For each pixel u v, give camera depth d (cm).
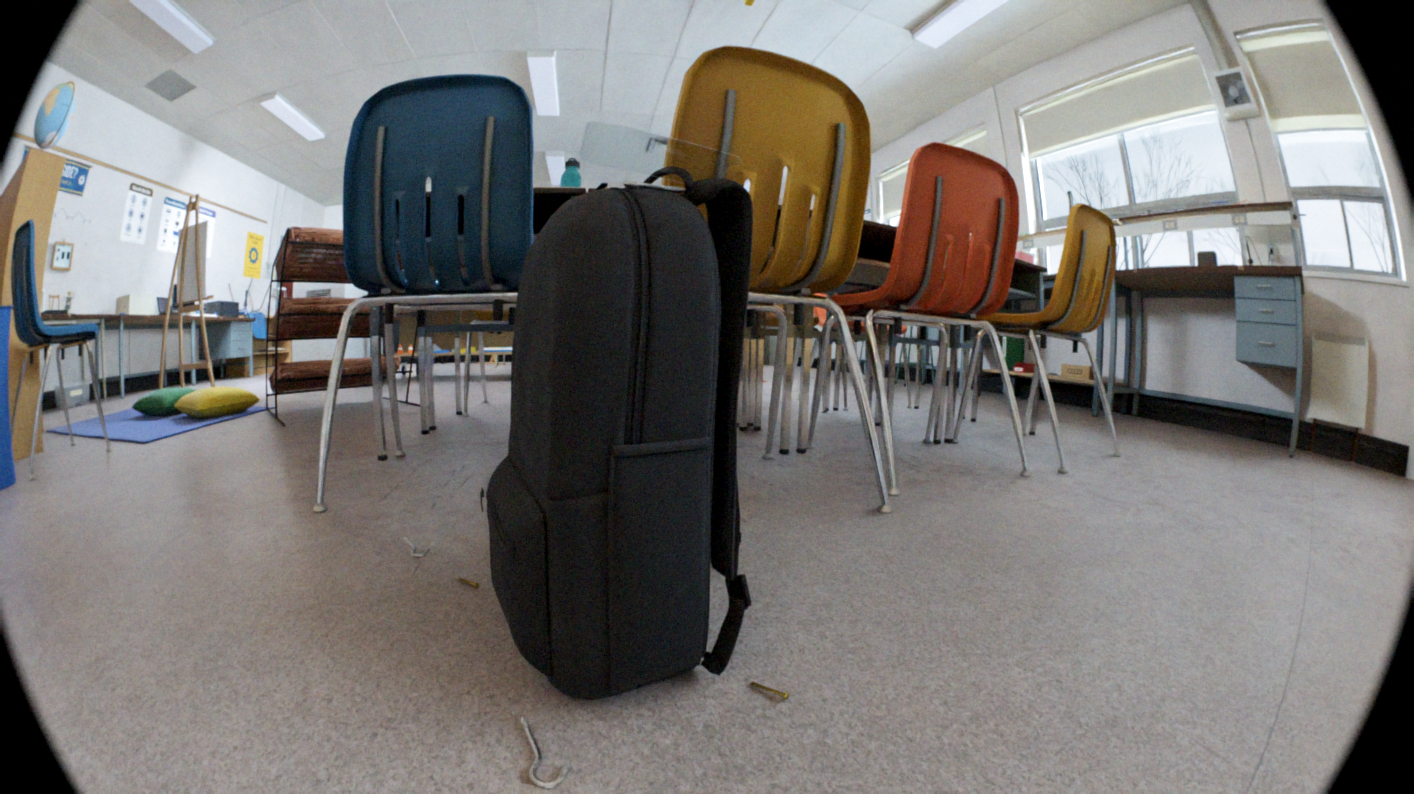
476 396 248.8
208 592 31.0
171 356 268.4
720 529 39.9
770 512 83.5
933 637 41.9
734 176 69.1
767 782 25.3
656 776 25.9
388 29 229.2
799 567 61.2
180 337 180.0
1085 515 70.5
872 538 70.3
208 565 36.2
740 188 36.7
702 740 29.9
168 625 21.4
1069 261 103.7
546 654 32.3
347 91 296.5
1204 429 161.7
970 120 349.6
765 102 65.6
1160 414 198.3
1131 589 41.3
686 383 32.6
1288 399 97.3
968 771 22.9
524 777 24.0
